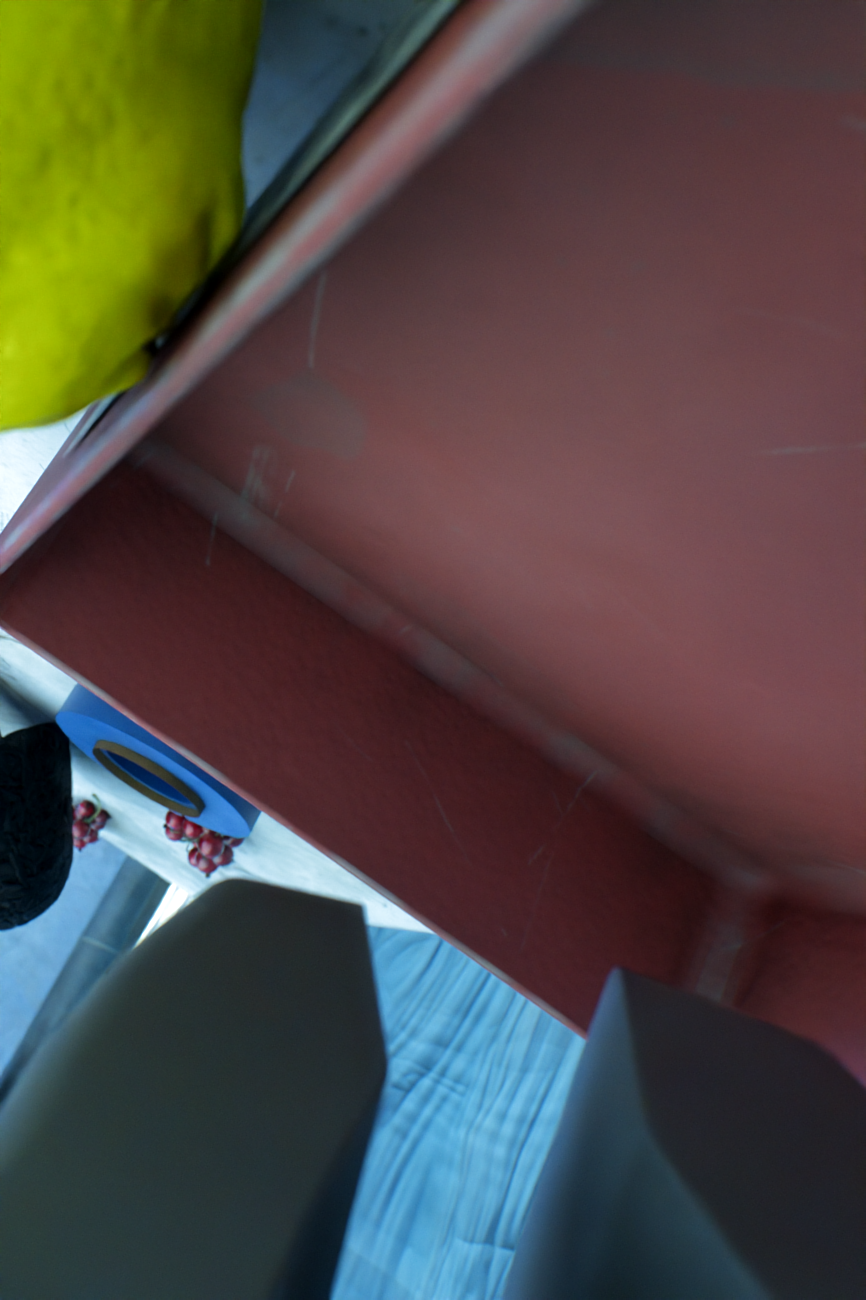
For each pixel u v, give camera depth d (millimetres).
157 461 204
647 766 205
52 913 1268
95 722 352
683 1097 87
